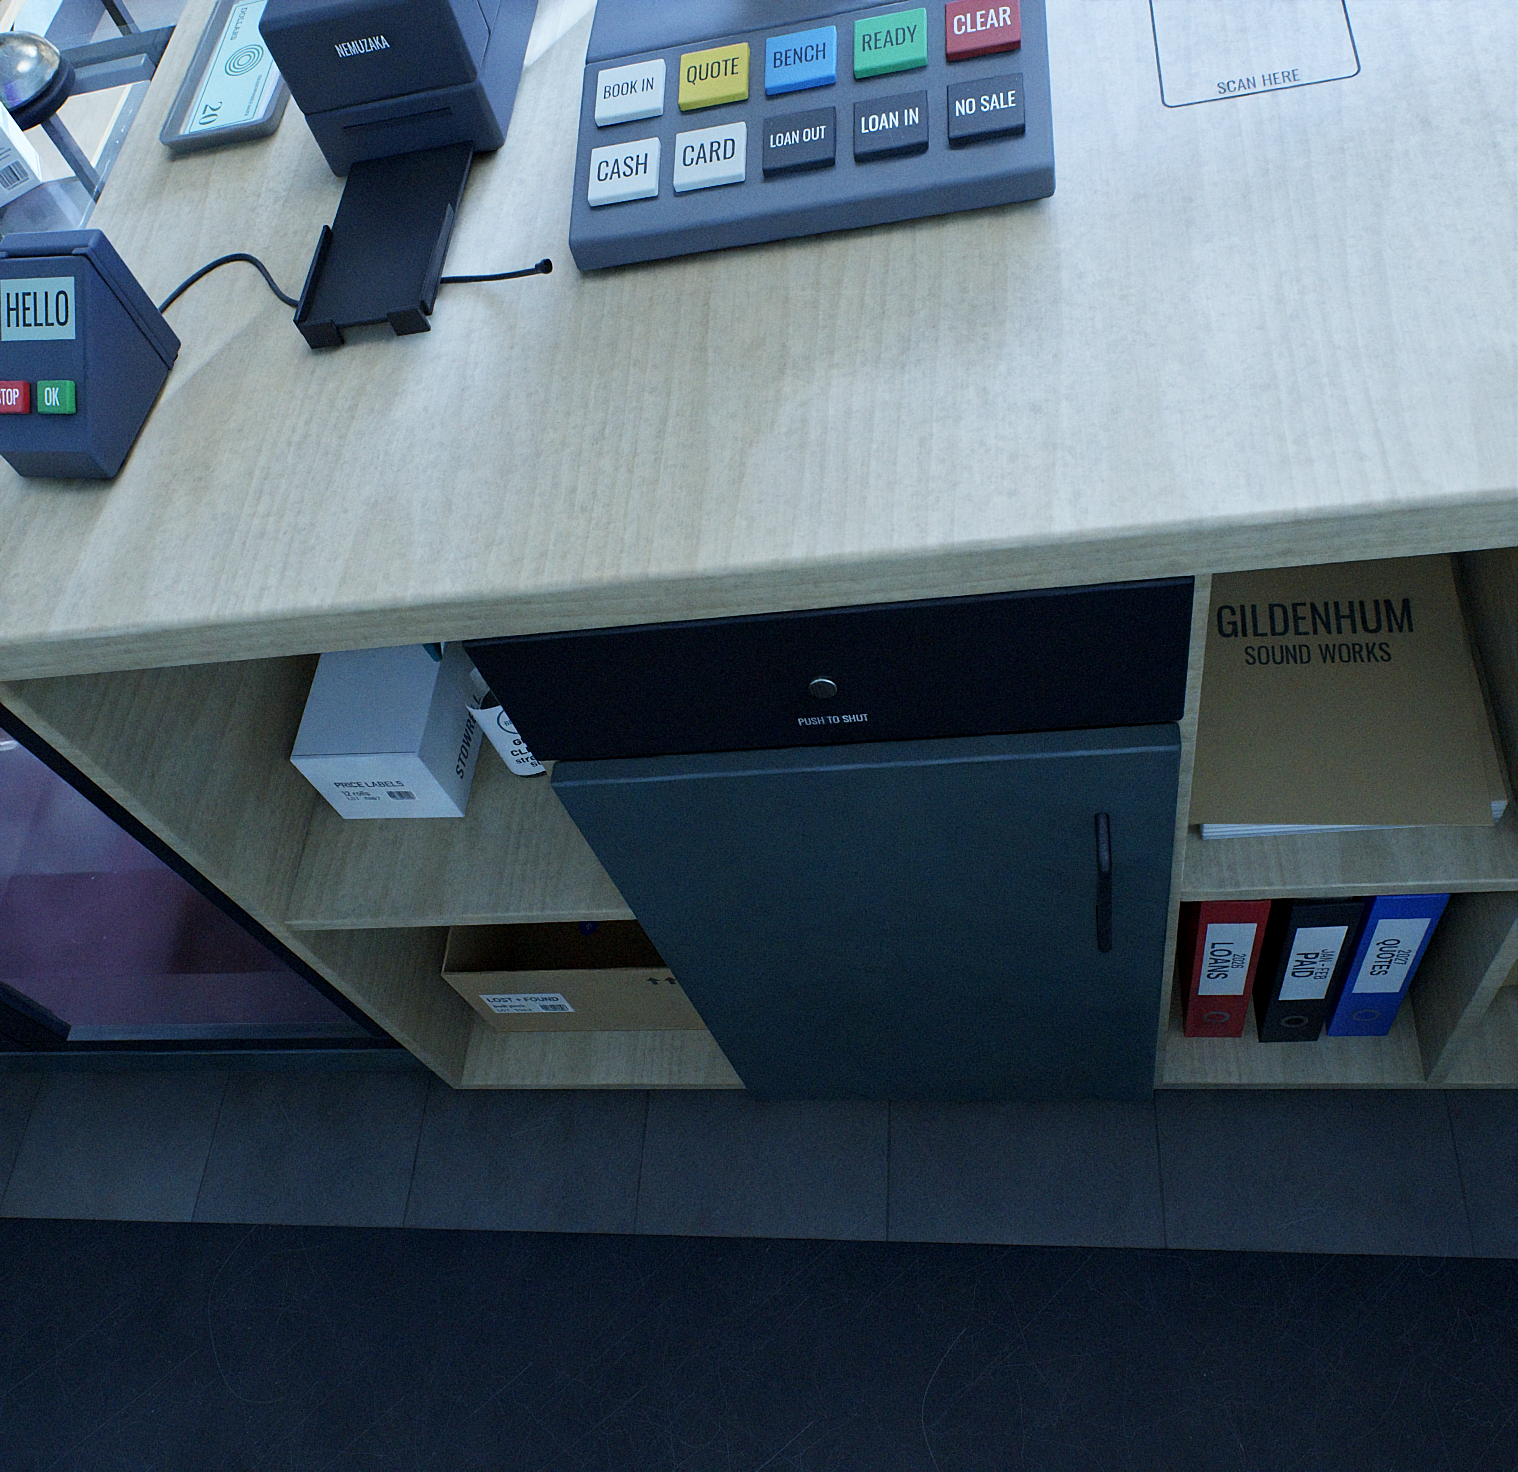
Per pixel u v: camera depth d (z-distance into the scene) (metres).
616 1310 1.465
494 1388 1.457
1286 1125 1.394
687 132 0.810
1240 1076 1.316
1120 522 0.649
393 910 1.166
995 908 0.995
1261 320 0.689
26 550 0.840
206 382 0.878
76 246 0.819
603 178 0.814
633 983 1.380
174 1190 1.670
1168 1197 1.388
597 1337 1.456
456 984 1.422
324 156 0.933
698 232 0.800
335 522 0.784
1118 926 1.003
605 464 0.753
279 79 1.034
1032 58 0.773
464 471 0.778
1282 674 1.034
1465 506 0.614
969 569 0.678
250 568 0.782
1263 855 1.001
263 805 1.168
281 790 1.196
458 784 1.185
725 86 0.814
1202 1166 1.395
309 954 1.231
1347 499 0.625
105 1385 1.565
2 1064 1.666
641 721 0.825
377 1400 1.481
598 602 0.725
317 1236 1.591
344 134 0.914
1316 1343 1.290
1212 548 0.651
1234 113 0.767
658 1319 1.450
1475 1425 1.229
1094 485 0.664
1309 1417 1.263
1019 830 0.896
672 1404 1.405
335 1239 1.584
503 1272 1.516
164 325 0.878
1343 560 0.651
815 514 0.698
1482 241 0.679
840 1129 1.505
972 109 0.761
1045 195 0.761
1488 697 1.019
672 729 0.830
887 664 0.755
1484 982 1.079
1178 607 0.694
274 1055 1.551
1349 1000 1.239
